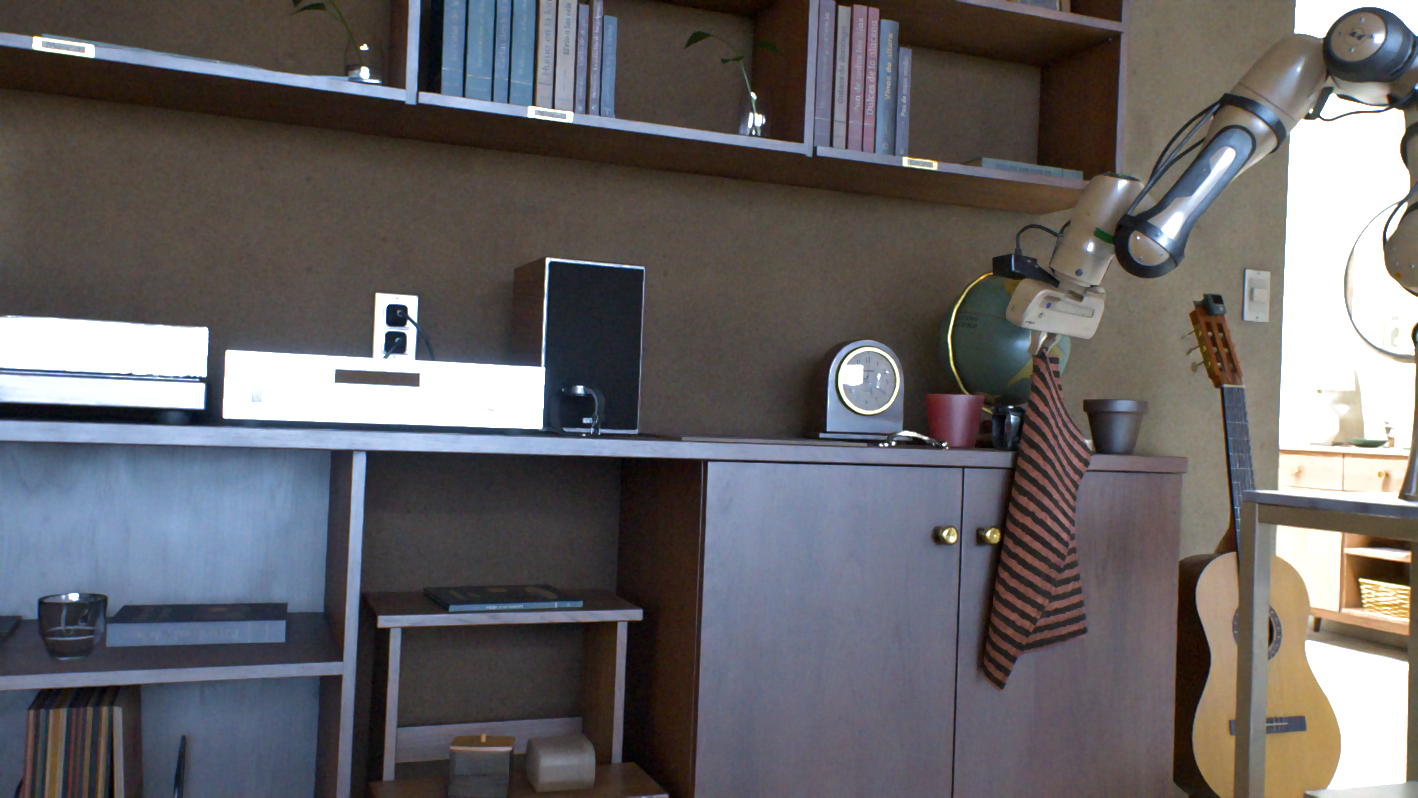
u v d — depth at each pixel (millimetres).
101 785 1614
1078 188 2305
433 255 2124
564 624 2212
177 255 1974
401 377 1688
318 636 1821
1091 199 1948
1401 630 4606
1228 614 2323
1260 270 2813
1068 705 2089
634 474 2174
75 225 1921
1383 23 1679
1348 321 5218
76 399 1527
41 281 1904
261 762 2004
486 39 1908
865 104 2159
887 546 1958
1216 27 2771
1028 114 2584
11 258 1889
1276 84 1809
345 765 1668
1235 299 2794
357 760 2079
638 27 2262
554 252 2204
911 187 2350
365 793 2030
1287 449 5036
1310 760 2333
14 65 1749
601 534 2237
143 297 1956
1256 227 2816
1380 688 4093
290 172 2037
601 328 1920
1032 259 2110
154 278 1962
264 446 1599
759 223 2354
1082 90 2461
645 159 2190
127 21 1948
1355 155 5225
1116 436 2190
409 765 2111
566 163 2212
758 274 2353
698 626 1850
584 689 2130
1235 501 2371
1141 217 1856
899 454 1952
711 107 2316
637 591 2129
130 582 1932
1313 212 5411
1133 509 2140
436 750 2039
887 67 2172
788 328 2377
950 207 2513
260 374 1622
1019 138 2576
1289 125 1832
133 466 1933
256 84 1788
